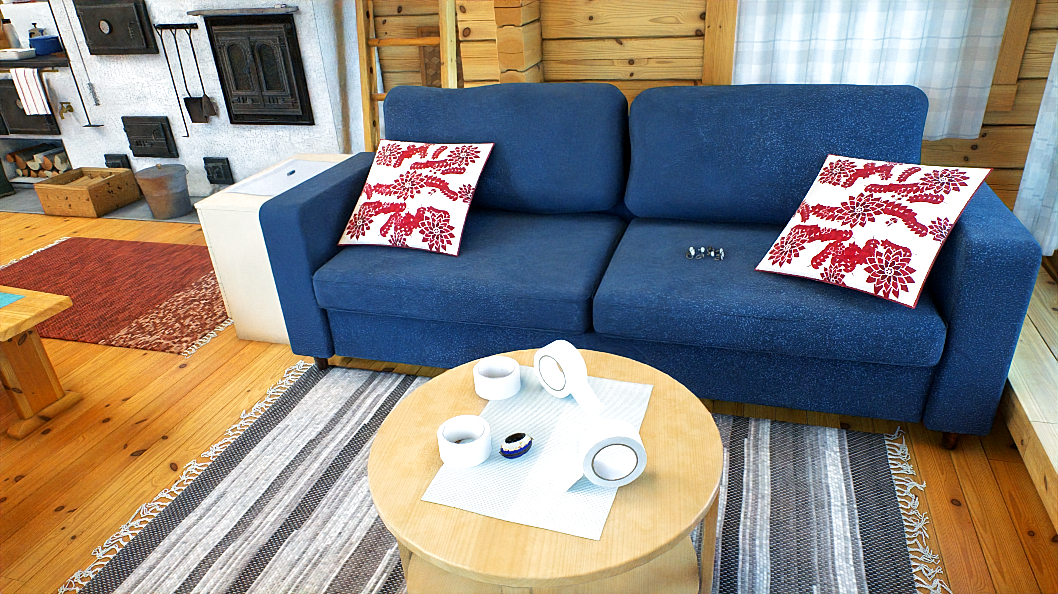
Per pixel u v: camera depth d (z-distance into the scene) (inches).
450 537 46.31
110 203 172.16
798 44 100.94
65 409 96.98
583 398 57.99
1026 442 70.26
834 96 86.40
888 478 76.20
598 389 60.25
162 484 82.30
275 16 150.44
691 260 85.82
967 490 74.34
